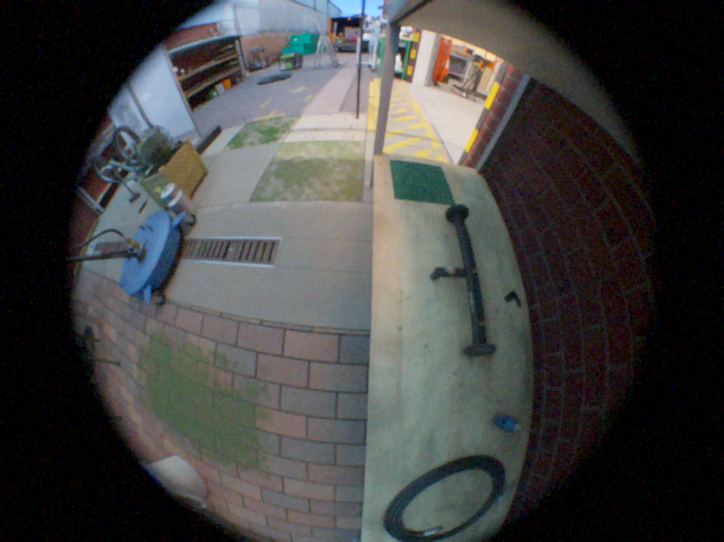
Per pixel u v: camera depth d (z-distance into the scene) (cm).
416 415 33.8
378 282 47.1
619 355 11.4
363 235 75.9
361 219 79.2
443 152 110.5
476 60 148.4
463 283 48.3
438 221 56.7
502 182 61.6
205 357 50.2
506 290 48.1
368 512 20.1
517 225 55.3
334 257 71.1
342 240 74.4
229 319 58.7
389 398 35.6
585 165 22.1
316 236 74.5
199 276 63.4
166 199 56.5
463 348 40.8
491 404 34.1
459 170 70.6
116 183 99.0
